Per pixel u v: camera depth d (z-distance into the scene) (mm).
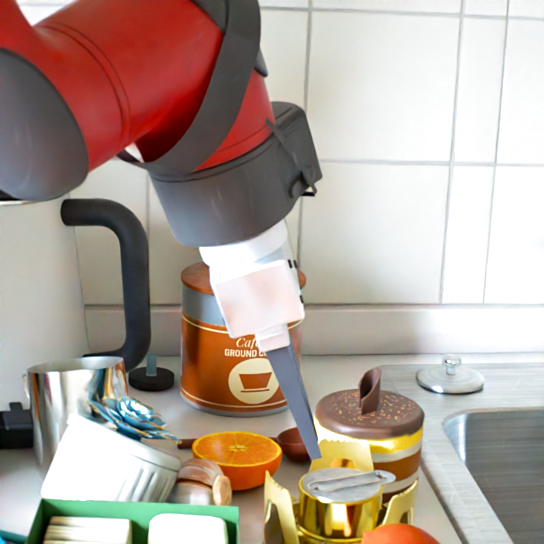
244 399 1146
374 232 1301
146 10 675
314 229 1291
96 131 645
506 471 1206
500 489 1210
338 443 948
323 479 905
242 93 726
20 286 1044
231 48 711
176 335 1288
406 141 1277
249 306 783
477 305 1337
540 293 1345
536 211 1317
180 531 844
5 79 602
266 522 922
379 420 970
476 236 1317
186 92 699
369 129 1268
